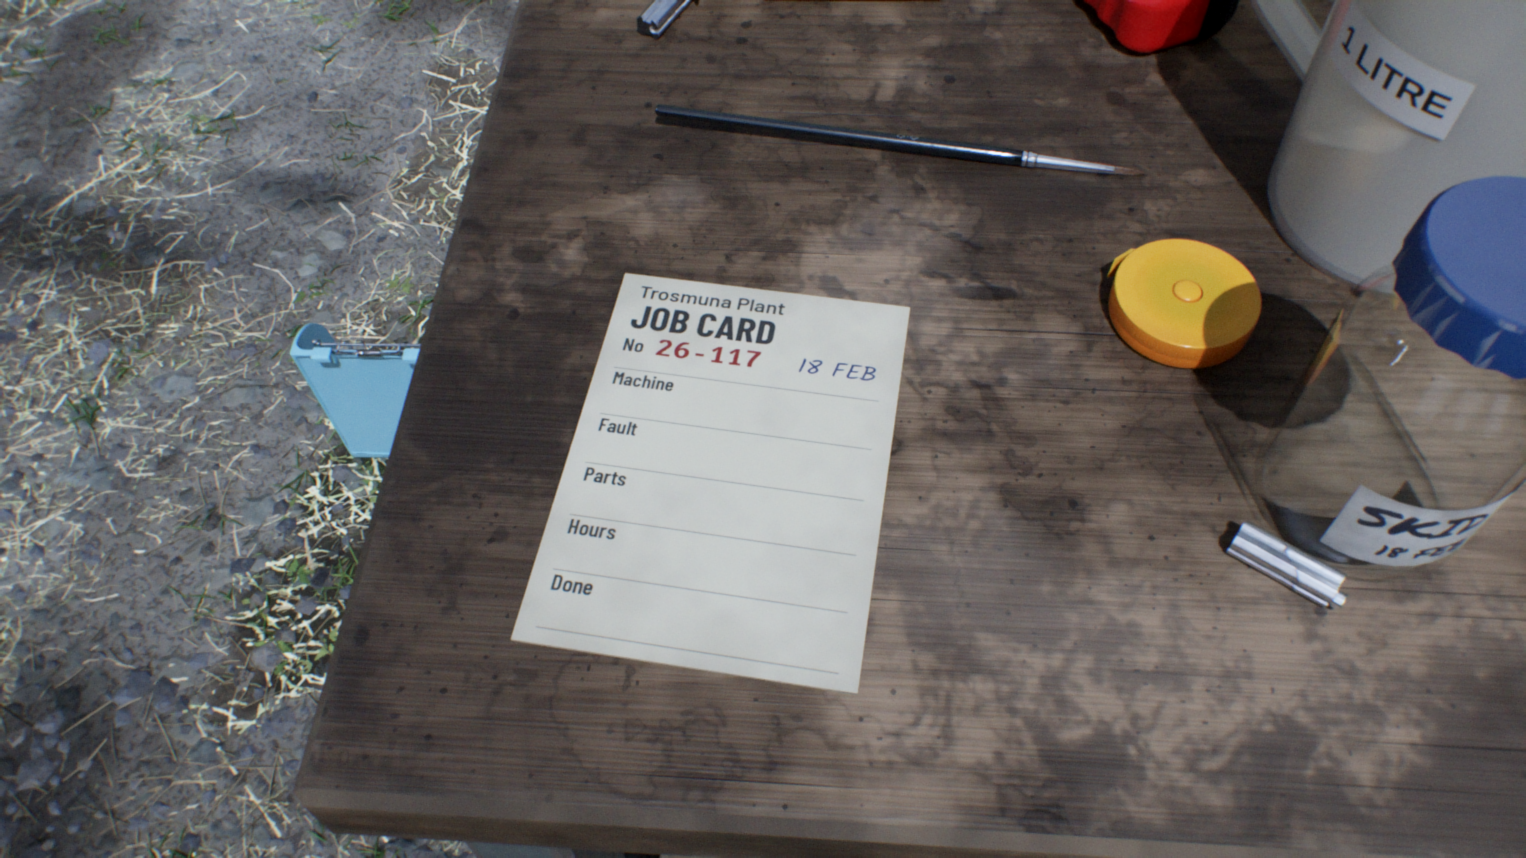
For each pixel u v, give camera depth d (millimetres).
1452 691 352
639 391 417
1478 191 302
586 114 499
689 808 337
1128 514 387
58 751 1230
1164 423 407
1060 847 332
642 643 364
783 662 360
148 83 1802
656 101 502
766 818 336
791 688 356
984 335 429
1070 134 487
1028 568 377
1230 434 404
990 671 358
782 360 423
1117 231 456
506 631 369
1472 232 294
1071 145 483
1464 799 334
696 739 348
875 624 367
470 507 394
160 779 1210
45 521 1383
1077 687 355
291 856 1166
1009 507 390
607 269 451
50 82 1815
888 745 346
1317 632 363
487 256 455
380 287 1573
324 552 1354
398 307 1554
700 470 398
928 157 481
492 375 424
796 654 361
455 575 380
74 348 1526
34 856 1165
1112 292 426
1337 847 328
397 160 1700
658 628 367
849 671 358
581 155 485
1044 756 343
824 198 469
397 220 1641
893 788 339
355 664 363
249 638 1296
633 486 395
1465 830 329
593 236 460
